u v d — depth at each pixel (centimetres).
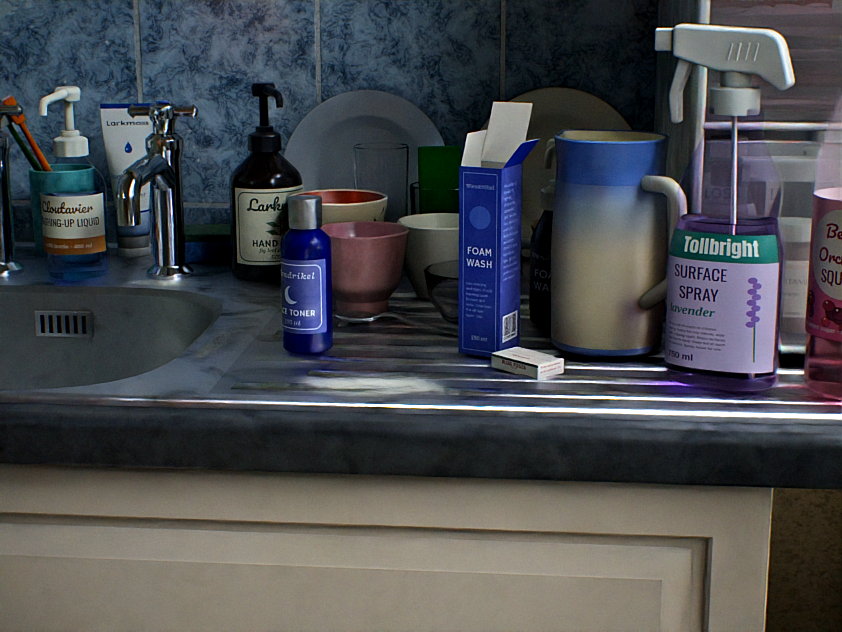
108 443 99.1
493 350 112.0
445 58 151.5
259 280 140.3
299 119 154.6
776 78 97.4
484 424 96.9
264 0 152.0
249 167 139.0
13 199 160.0
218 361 111.4
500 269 110.2
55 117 157.3
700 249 100.5
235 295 134.6
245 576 102.7
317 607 102.7
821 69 111.8
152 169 132.9
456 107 152.6
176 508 102.0
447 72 151.8
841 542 160.5
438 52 151.4
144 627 104.5
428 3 150.3
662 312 113.5
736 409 98.7
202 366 110.0
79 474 102.1
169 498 101.8
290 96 154.1
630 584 99.9
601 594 100.3
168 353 137.3
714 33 98.4
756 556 98.4
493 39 150.5
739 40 97.8
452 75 151.8
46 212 138.9
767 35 97.0
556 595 100.7
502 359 109.0
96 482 102.1
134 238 152.7
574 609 100.8
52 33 155.1
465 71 151.6
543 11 149.3
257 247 139.4
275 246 139.5
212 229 151.6
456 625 102.0
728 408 98.9
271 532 102.5
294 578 102.4
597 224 109.2
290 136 155.1
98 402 101.4
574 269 110.8
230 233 149.2
